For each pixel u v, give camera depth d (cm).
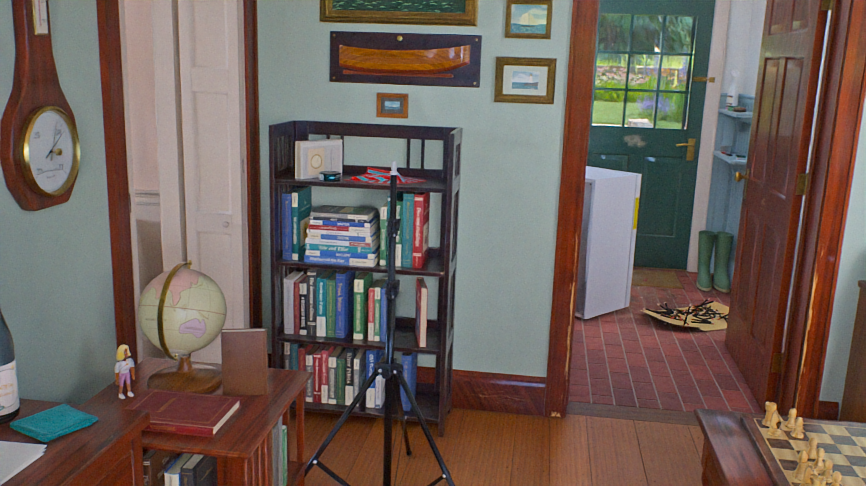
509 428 335.6
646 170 594.8
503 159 328.1
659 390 380.3
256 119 330.1
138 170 352.4
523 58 314.9
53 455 143.8
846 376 326.3
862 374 310.6
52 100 191.7
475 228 336.2
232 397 196.5
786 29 362.7
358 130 330.1
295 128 333.8
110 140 221.1
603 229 472.9
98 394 201.6
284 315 330.4
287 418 223.1
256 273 343.1
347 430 328.9
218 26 311.4
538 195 329.3
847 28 298.8
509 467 303.3
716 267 565.1
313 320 328.6
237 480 196.5
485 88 322.9
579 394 372.6
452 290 335.0
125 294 235.1
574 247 330.1
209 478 190.9
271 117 338.4
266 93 336.4
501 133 325.9
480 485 289.7
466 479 293.5
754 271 390.2
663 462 311.1
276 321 325.9
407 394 253.9
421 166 329.9
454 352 349.7
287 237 321.1
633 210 490.6
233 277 332.6
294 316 329.6
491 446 319.4
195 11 311.3
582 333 457.2
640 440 328.8
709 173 585.6
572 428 337.5
